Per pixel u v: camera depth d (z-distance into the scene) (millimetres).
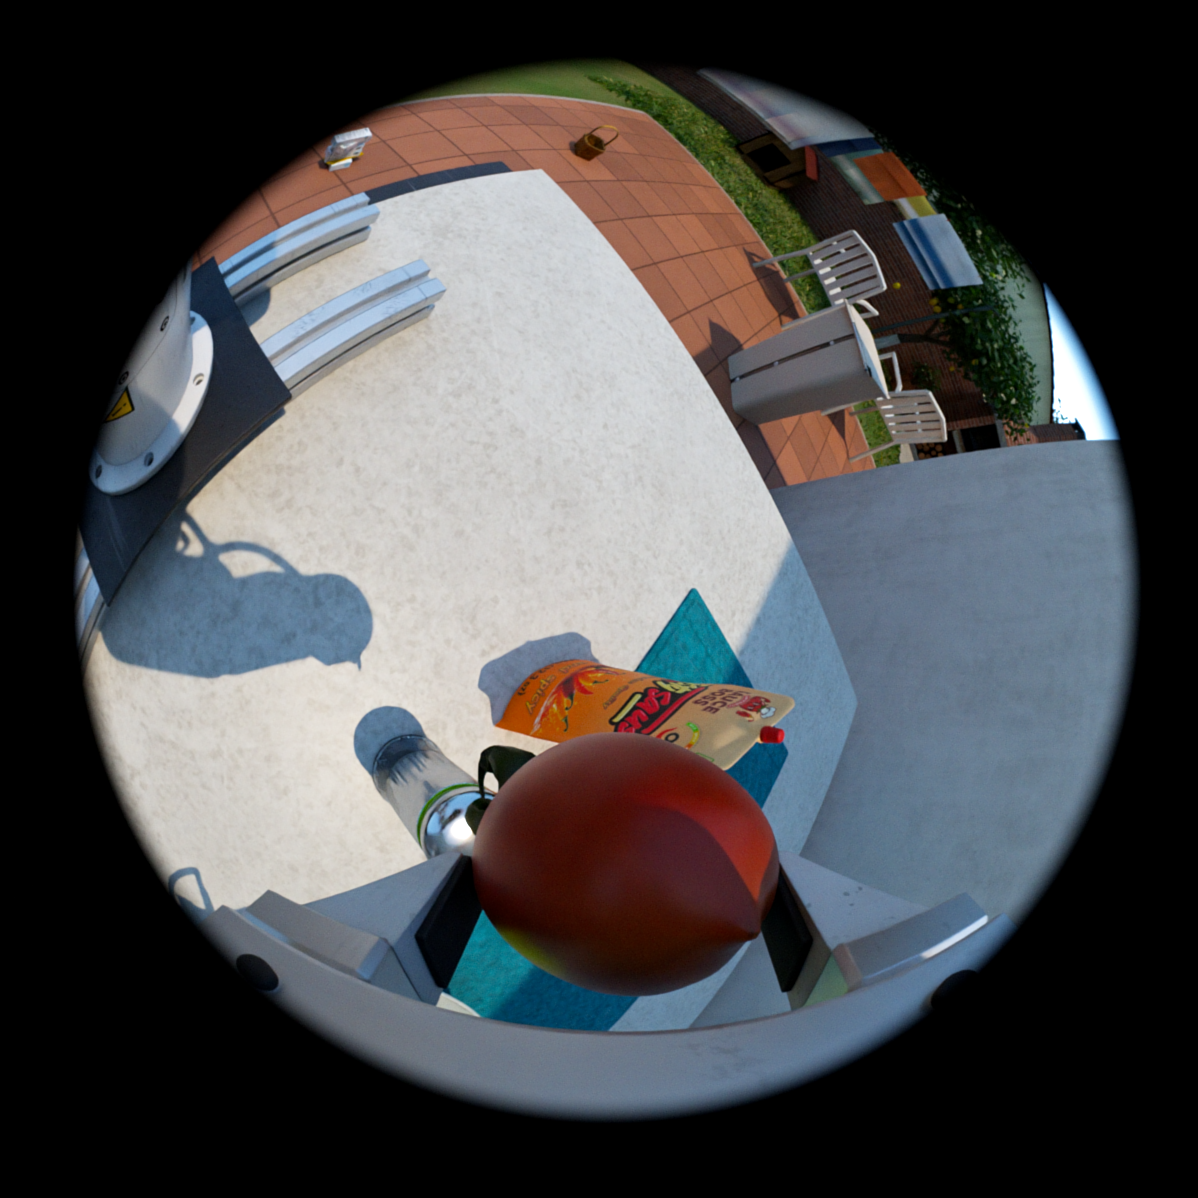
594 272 421
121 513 121
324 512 255
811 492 1872
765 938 67
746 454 577
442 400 312
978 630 852
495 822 70
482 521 332
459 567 318
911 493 1417
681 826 57
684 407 498
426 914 59
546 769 75
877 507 1493
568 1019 326
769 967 582
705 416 523
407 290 250
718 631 501
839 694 750
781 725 600
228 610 208
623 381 436
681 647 459
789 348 1746
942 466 1398
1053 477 904
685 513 483
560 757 77
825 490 1813
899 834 651
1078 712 472
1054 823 366
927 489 1369
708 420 526
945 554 1104
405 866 266
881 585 1205
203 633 194
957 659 848
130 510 127
